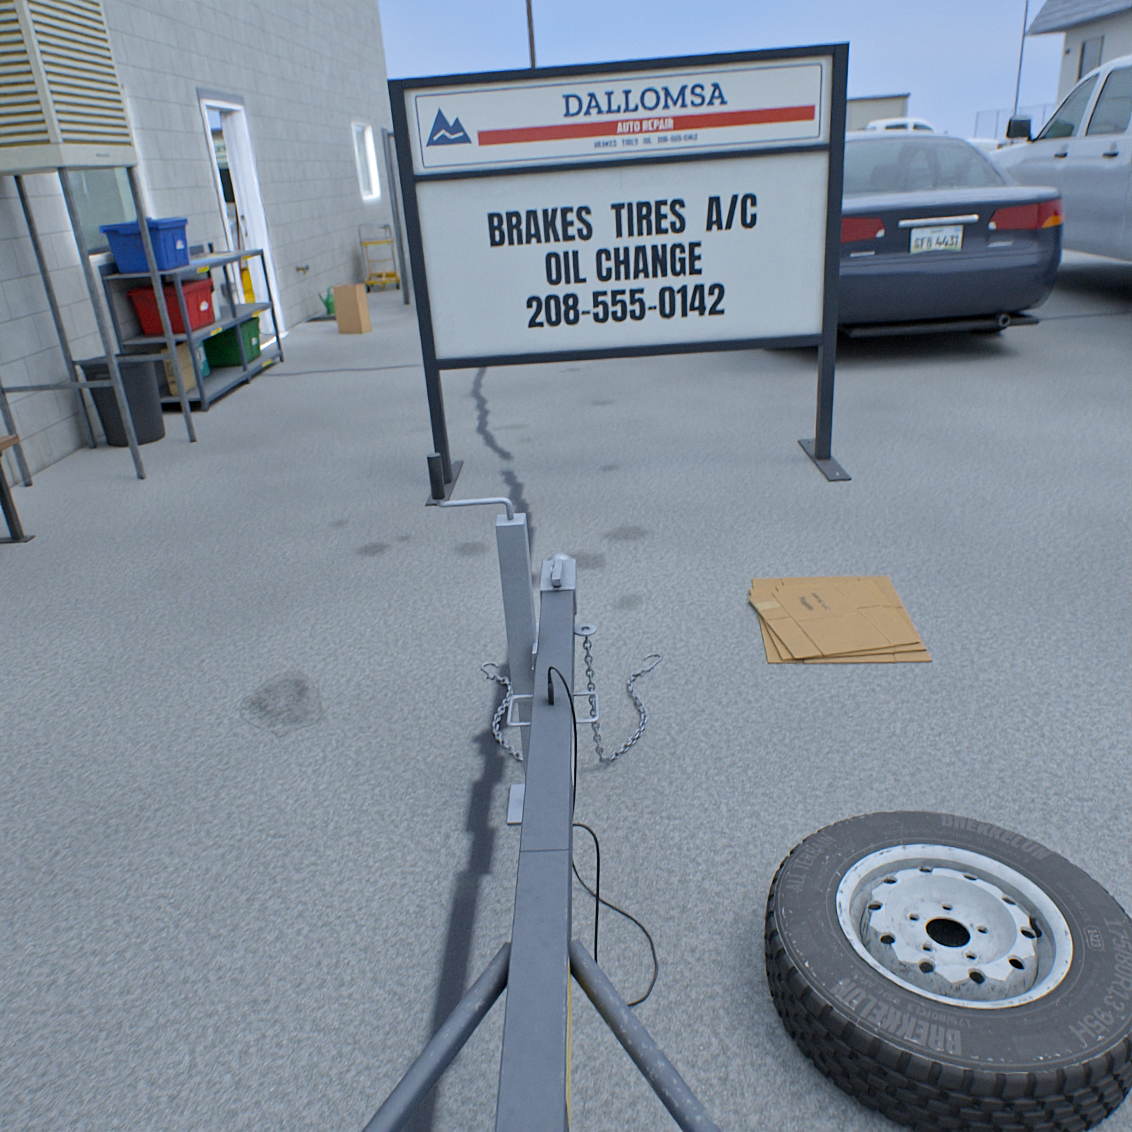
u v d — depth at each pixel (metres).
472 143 3.910
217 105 8.121
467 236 4.057
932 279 5.813
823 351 4.205
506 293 4.149
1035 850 1.691
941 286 5.833
